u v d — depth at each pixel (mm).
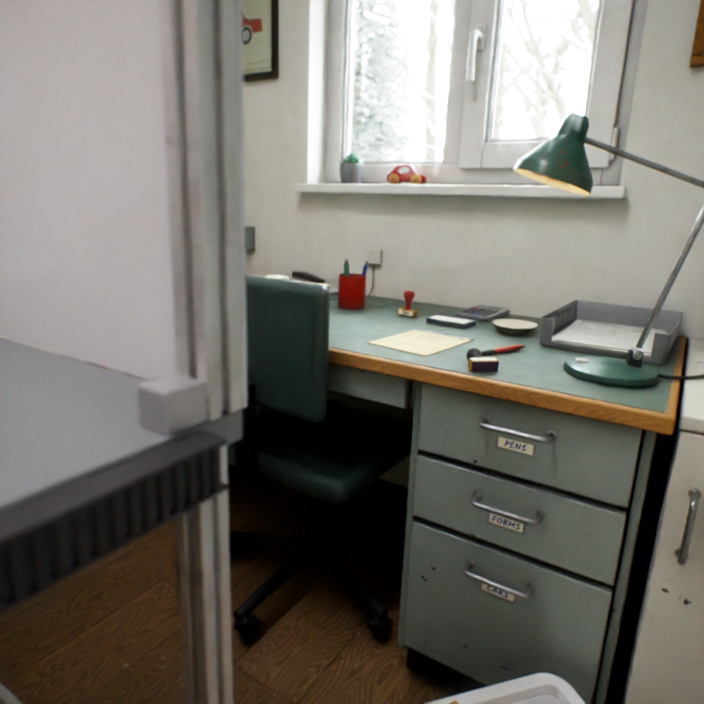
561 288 1512
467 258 1639
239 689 1174
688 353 1194
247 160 2015
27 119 574
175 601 1426
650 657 900
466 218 1617
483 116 1616
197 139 396
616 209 1402
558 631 983
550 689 945
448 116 1691
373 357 1064
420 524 1099
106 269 551
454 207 1630
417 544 1111
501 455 975
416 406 1067
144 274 520
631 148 1358
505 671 1059
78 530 329
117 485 351
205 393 444
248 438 1160
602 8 1405
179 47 395
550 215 1490
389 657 1274
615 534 894
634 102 1335
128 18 465
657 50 1290
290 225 1968
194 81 387
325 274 1928
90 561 339
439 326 1372
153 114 472
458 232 1638
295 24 1796
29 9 536
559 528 943
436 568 1098
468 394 986
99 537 343
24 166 594
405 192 1645
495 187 1500
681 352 1203
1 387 513
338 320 1397
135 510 363
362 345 1148
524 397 911
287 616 1389
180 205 420
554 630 986
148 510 373
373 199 1769
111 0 472
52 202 579
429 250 1700
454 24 1637
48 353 631
